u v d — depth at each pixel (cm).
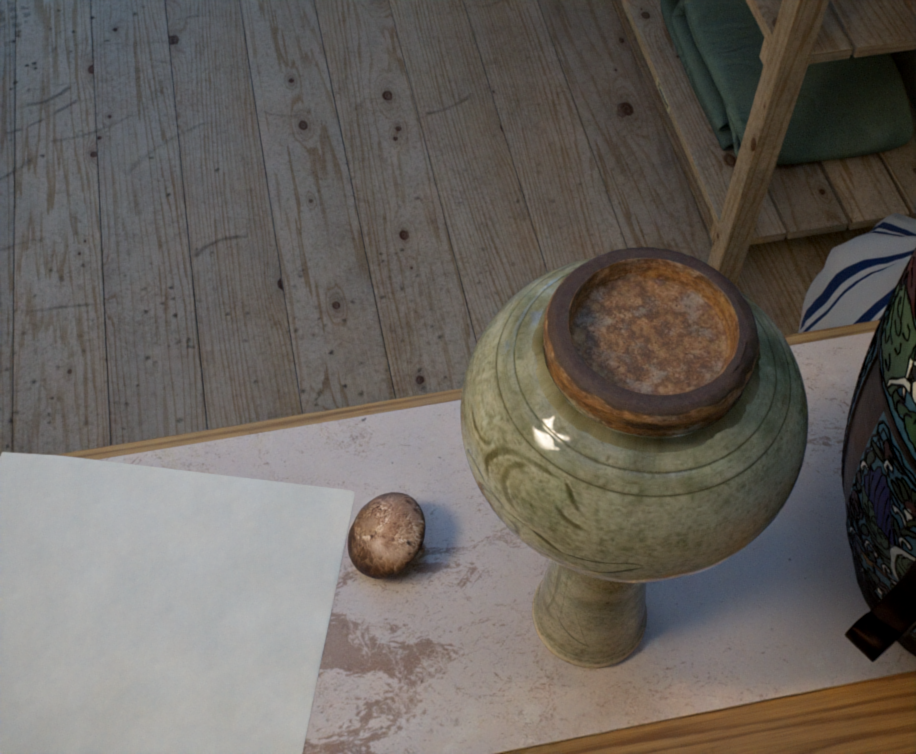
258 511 69.9
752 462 44.2
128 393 181.4
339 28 227.8
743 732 63.2
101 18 229.2
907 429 50.5
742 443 44.1
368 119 214.2
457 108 215.9
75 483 70.9
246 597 66.9
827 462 71.9
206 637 65.6
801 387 47.1
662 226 200.3
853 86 187.6
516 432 45.1
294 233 199.3
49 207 202.4
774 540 69.0
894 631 53.2
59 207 202.4
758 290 192.9
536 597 65.9
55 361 184.7
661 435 43.4
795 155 186.5
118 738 62.4
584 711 63.4
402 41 225.9
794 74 153.7
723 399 42.8
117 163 208.0
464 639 65.6
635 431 43.3
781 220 184.6
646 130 212.9
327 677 64.4
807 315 164.5
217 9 230.9
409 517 66.0
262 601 66.8
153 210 202.0
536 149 210.2
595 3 232.1
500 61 222.8
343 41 225.8
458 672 64.6
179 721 63.0
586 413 43.8
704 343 45.0
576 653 63.9
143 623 66.0
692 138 192.8
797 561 68.3
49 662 64.8
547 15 230.1
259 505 70.1
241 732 62.6
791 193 186.2
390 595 67.1
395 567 65.3
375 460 71.9
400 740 62.5
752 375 45.1
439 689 64.0
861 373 57.0
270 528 69.3
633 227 200.2
